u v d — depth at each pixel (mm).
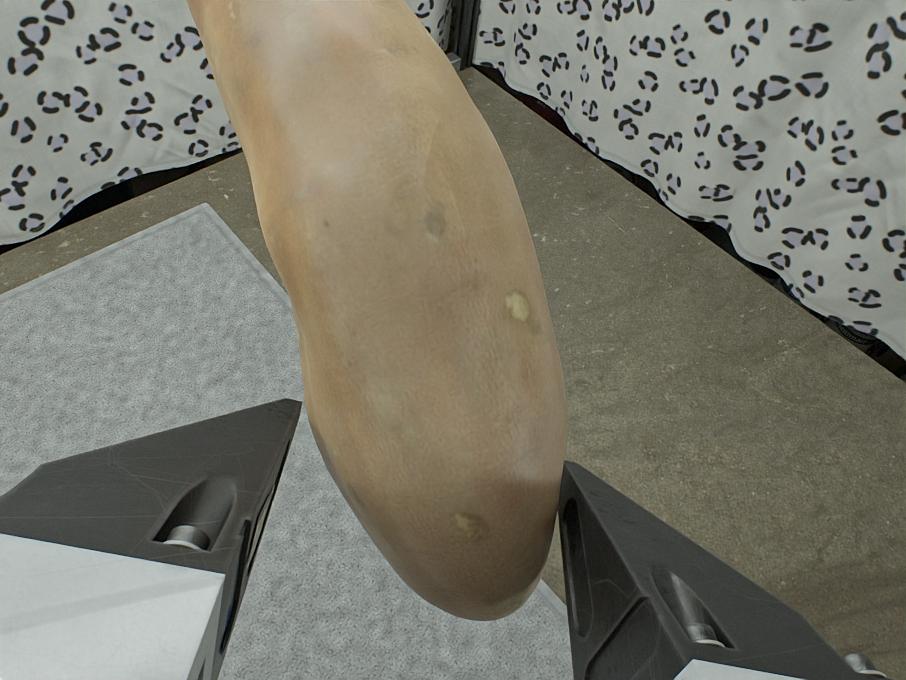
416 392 108
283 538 416
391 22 118
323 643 383
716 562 116
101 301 512
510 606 132
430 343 109
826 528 461
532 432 116
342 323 109
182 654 65
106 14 485
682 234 628
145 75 534
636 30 575
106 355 483
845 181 512
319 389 118
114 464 93
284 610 391
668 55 568
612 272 589
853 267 535
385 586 405
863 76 462
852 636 418
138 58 521
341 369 111
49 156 525
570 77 686
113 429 449
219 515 92
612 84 627
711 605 100
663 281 589
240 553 93
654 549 114
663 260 604
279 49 114
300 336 130
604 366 526
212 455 104
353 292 108
